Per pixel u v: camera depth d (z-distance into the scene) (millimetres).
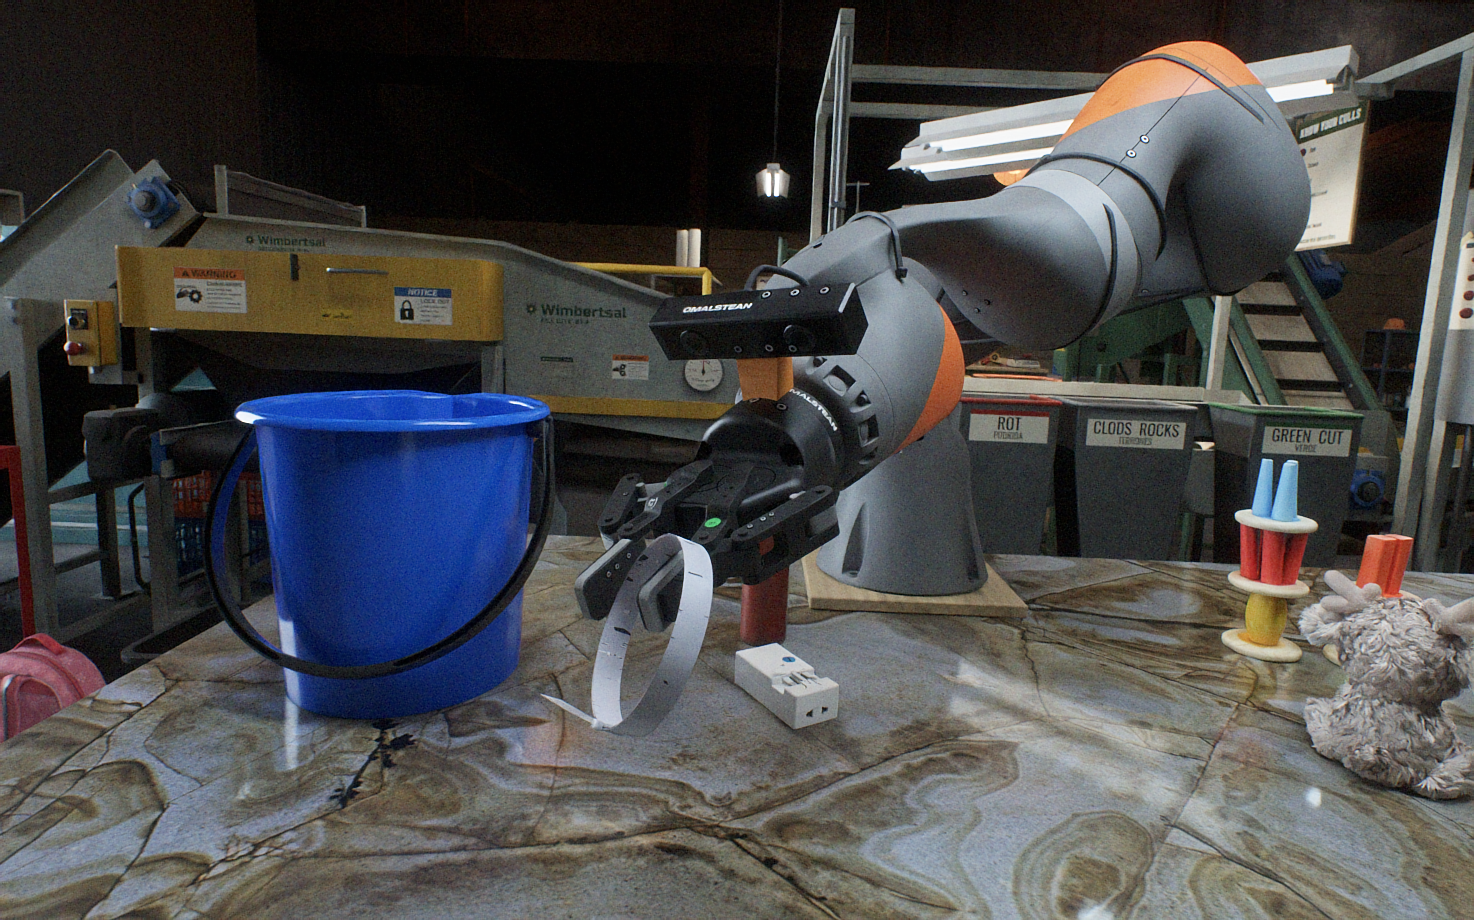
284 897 474
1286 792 627
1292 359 3857
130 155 7418
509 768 617
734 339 434
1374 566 858
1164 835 566
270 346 2340
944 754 663
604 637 356
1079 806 597
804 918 473
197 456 2134
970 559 1055
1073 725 721
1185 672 846
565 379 2331
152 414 2223
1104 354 4662
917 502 1018
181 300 2150
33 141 6447
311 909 465
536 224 9836
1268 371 3653
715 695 751
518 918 464
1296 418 2077
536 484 2363
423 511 663
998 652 879
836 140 2099
